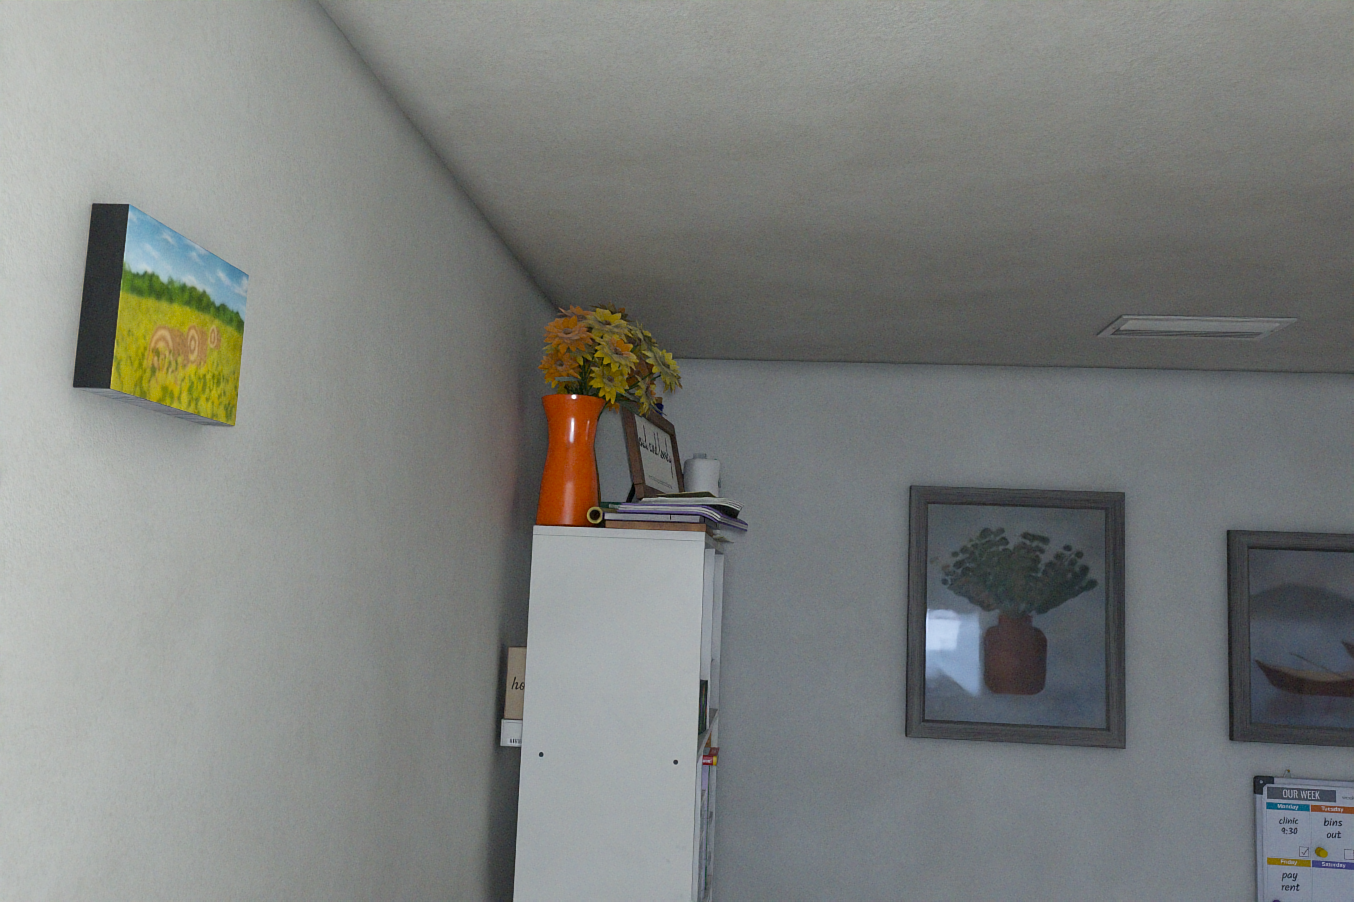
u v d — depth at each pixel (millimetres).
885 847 2680
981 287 2085
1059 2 1078
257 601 1041
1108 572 2684
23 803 721
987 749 2684
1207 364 2670
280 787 1102
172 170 874
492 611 1920
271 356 1054
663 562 1959
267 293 1042
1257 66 1189
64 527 754
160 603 875
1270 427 2710
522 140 1473
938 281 2056
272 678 1077
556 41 1198
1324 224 1668
